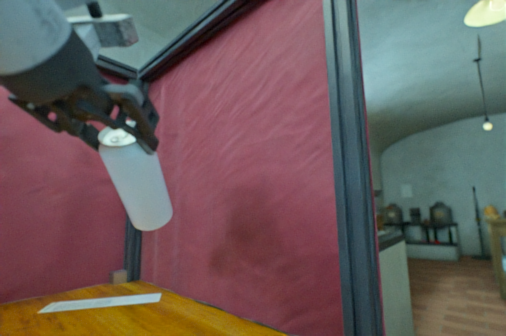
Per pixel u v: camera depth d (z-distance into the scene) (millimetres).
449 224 4799
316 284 439
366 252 346
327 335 416
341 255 367
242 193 573
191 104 752
